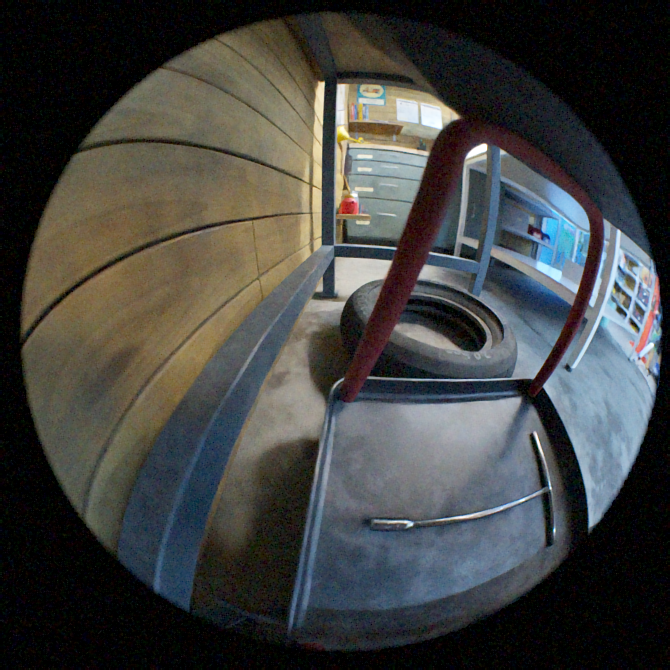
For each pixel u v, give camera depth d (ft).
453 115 3.077
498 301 2.432
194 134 0.266
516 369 1.224
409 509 0.405
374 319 0.473
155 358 0.366
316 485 0.417
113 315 0.227
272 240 1.042
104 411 0.176
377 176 3.830
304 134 1.113
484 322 1.310
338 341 1.550
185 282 0.465
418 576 0.198
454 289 1.601
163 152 0.208
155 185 0.245
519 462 0.438
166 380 0.404
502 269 4.821
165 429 0.281
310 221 1.785
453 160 0.212
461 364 0.793
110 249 0.186
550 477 0.310
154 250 0.322
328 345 1.506
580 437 0.508
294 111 0.796
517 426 0.578
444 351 0.846
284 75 0.434
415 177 3.699
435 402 0.754
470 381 0.720
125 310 0.262
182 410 0.333
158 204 0.284
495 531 0.249
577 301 0.334
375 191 4.064
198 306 0.540
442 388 0.754
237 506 0.537
